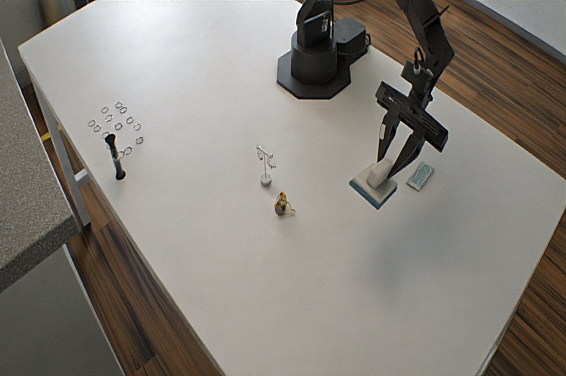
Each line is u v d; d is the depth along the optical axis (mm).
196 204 971
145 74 1275
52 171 823
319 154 1047
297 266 868
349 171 1012
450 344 753
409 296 816
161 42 1376
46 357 841
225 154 1060
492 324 769
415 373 727
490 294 806
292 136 1087
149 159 1061
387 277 844
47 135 2366
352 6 3037
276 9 1462
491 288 814
